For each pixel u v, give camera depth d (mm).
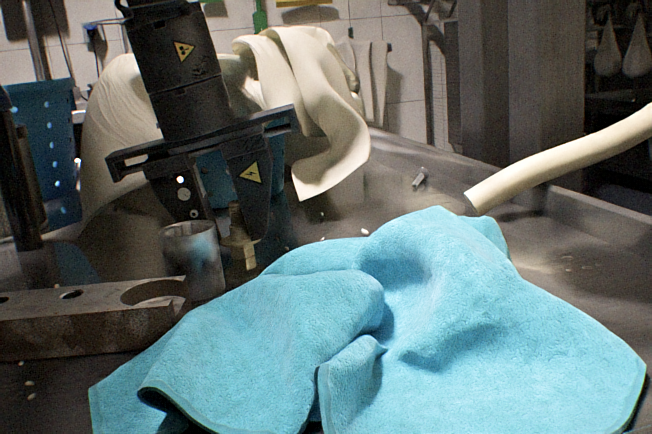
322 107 570
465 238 311
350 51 2509
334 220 563
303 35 587
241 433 246
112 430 266
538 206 515
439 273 298
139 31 403
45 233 629
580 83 600
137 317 338
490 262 291
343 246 370
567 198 474
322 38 659
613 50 3620
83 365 334
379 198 624
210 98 424
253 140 439
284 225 564
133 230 603
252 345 300
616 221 422
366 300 304
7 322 339
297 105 560
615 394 249
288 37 574
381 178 713
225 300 337
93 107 566
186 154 447
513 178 495
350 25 2592
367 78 2554
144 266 491
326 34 645
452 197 598
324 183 580
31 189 638
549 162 495
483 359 278
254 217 466
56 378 323
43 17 2341
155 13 395
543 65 584
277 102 555
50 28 2358
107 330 340
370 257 338
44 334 341
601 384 257
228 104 441
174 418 270
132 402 284
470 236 332
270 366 280
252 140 439
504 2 681
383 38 2711
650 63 3397
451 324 277
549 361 272
